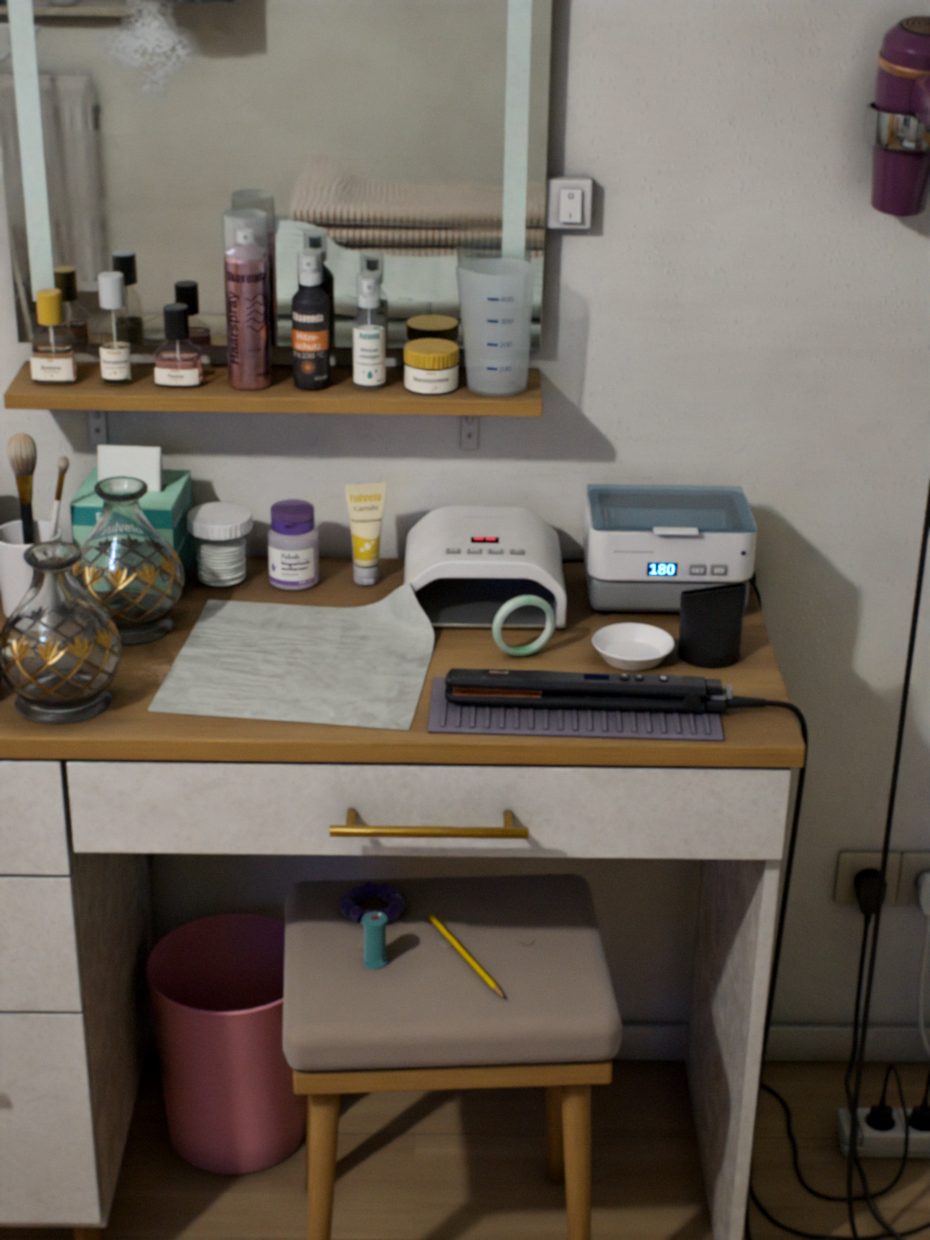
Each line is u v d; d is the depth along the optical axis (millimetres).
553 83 2119
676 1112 2589
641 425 2292
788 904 2588
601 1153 2513
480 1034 2023
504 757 1947
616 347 2250
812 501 2336
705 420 2290
